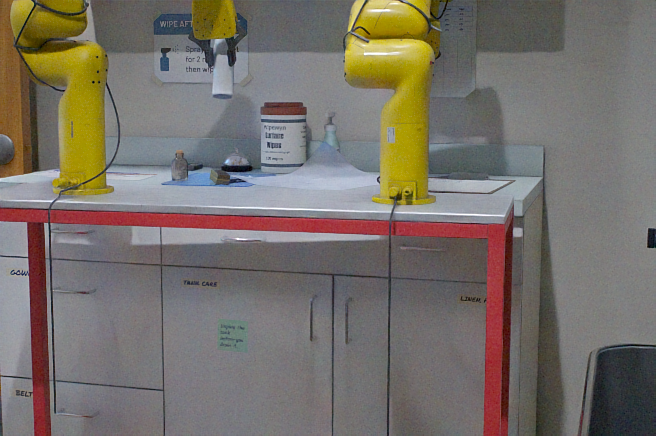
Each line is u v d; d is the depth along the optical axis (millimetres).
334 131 2850
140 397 2641
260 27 2962
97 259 2624
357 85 2090
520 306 2357
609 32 2714
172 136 3075
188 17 3012
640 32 2694
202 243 2543
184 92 3048
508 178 2740
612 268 2787
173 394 2615
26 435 2744
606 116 2742
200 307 2565
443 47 2829
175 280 2574
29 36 2203
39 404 2519
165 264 2577
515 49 2783
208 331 2568
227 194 2237
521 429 2478
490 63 2805
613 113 2737
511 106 2804
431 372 2430
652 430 1837
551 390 2871
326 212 1996
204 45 2548
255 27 2966
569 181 2788
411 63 2044
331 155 2833
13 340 2718
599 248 2789
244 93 3000
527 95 2789
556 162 2791
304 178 2720
